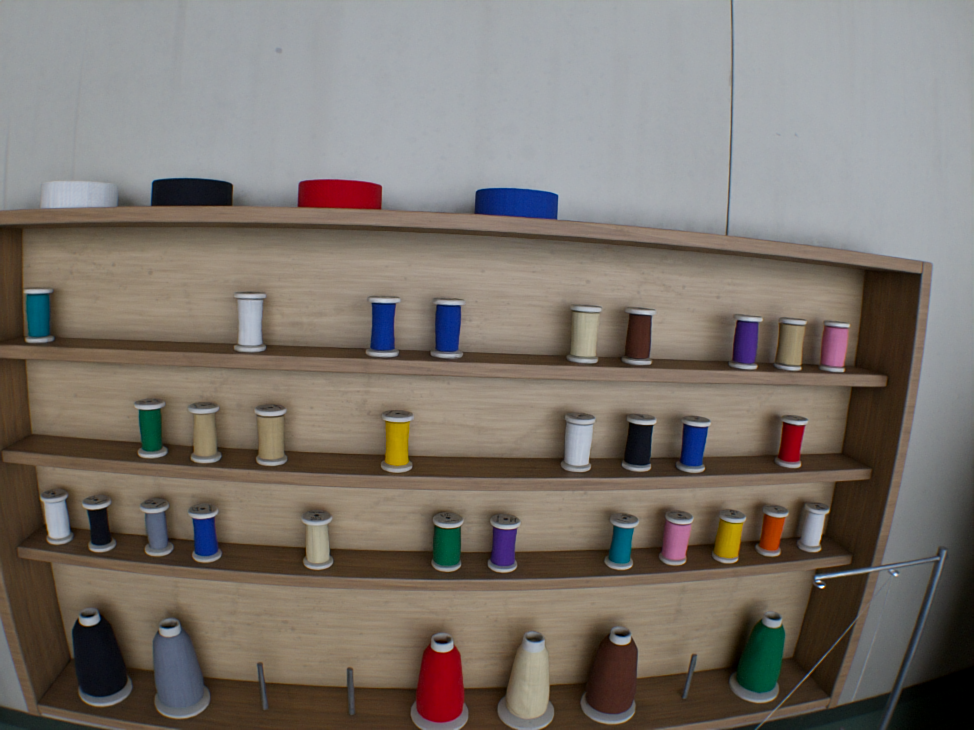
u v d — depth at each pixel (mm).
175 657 569
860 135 635
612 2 587
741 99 615
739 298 636
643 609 685
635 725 613
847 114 629
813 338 653
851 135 634
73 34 535
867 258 541
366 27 569
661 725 611
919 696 794
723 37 603
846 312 653
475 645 671
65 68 540
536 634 632
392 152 592
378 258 594
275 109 573
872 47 619
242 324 545
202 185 490
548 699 631
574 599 673
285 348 578
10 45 527
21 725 650
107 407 589
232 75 563
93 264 565
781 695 646
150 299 577
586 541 663
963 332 691
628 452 611
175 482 609
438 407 623
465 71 586
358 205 505
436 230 530
